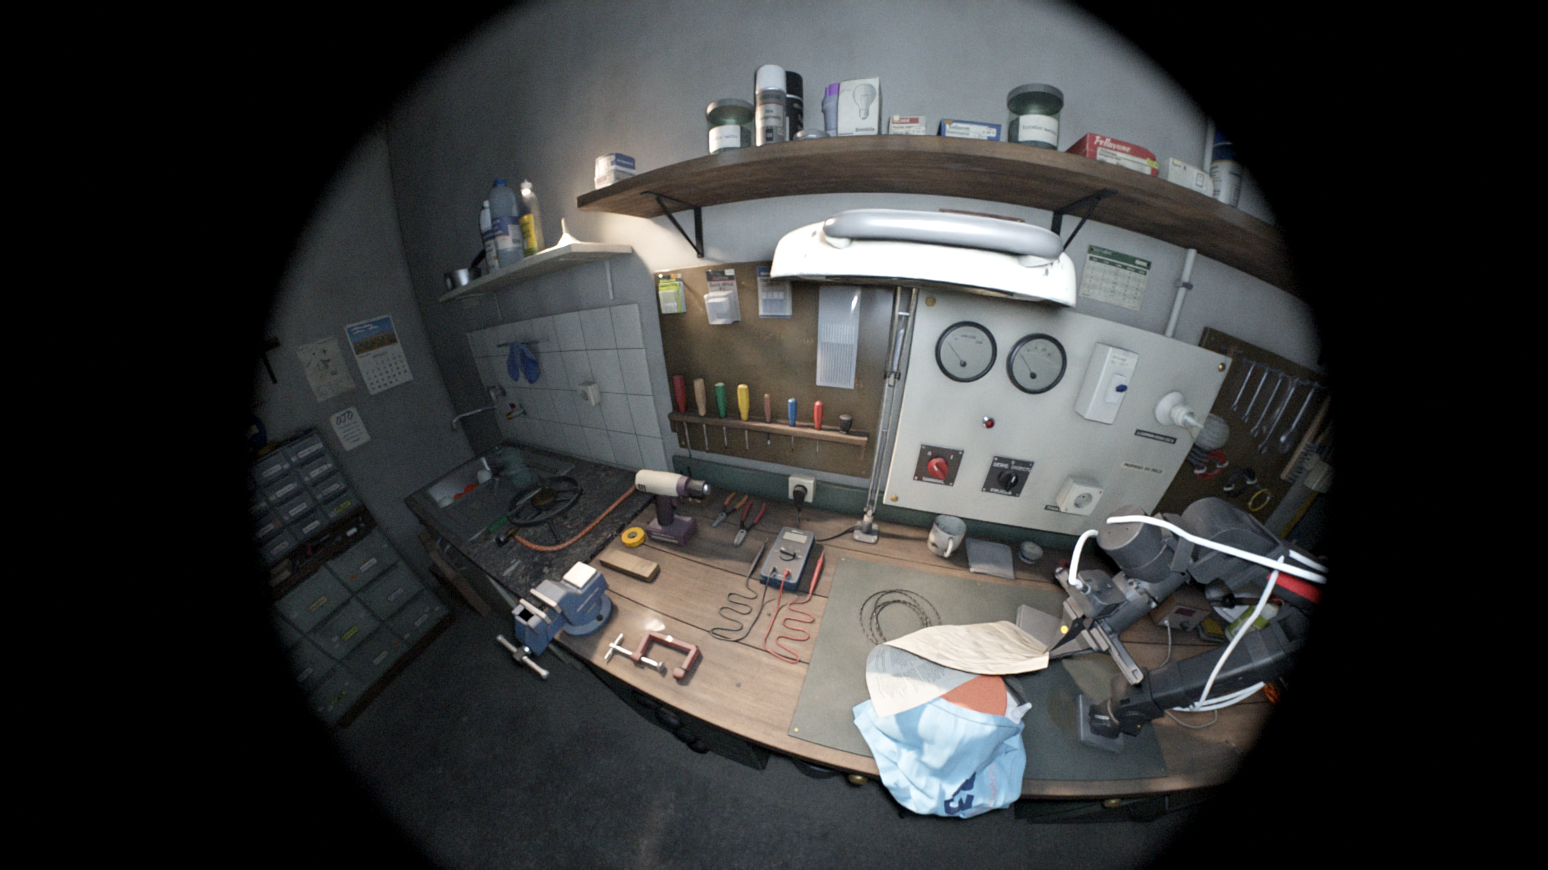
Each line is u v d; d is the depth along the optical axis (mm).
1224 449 445
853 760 378
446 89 484
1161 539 216
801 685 490
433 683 958
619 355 877
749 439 879
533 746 870
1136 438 441
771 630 587
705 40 386
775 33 360
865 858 651
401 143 629
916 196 484
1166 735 291
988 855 594
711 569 722
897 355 501
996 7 234
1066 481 529
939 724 331
